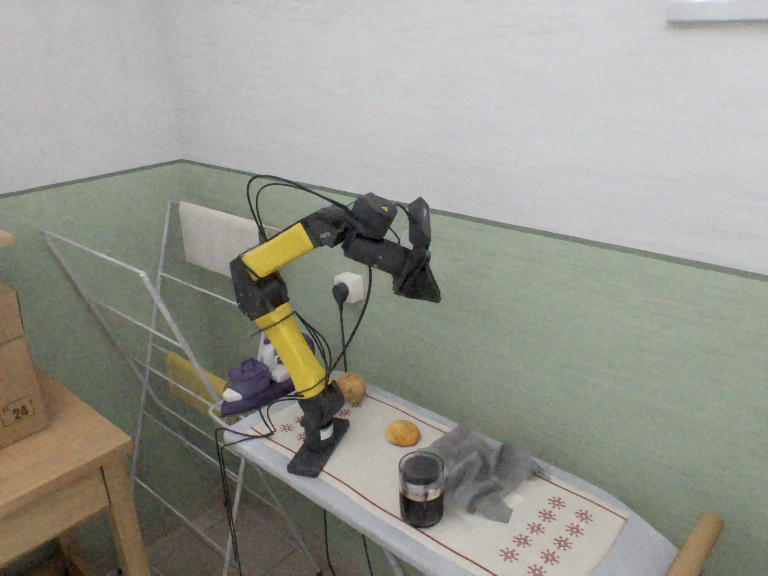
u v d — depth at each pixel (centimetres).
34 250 177.3
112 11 177.5
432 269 147.4
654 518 128.4
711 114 98.6
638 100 105.1
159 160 198.7
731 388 109.8
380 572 202.8
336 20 143.2
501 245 132.4
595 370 126.7
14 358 140.6
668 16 96.4
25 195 172.1
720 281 105.5
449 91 129.1
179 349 221.1
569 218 120.1
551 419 137.9
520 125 120.9
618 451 129.1
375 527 117.5
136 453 213.9
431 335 154.3
